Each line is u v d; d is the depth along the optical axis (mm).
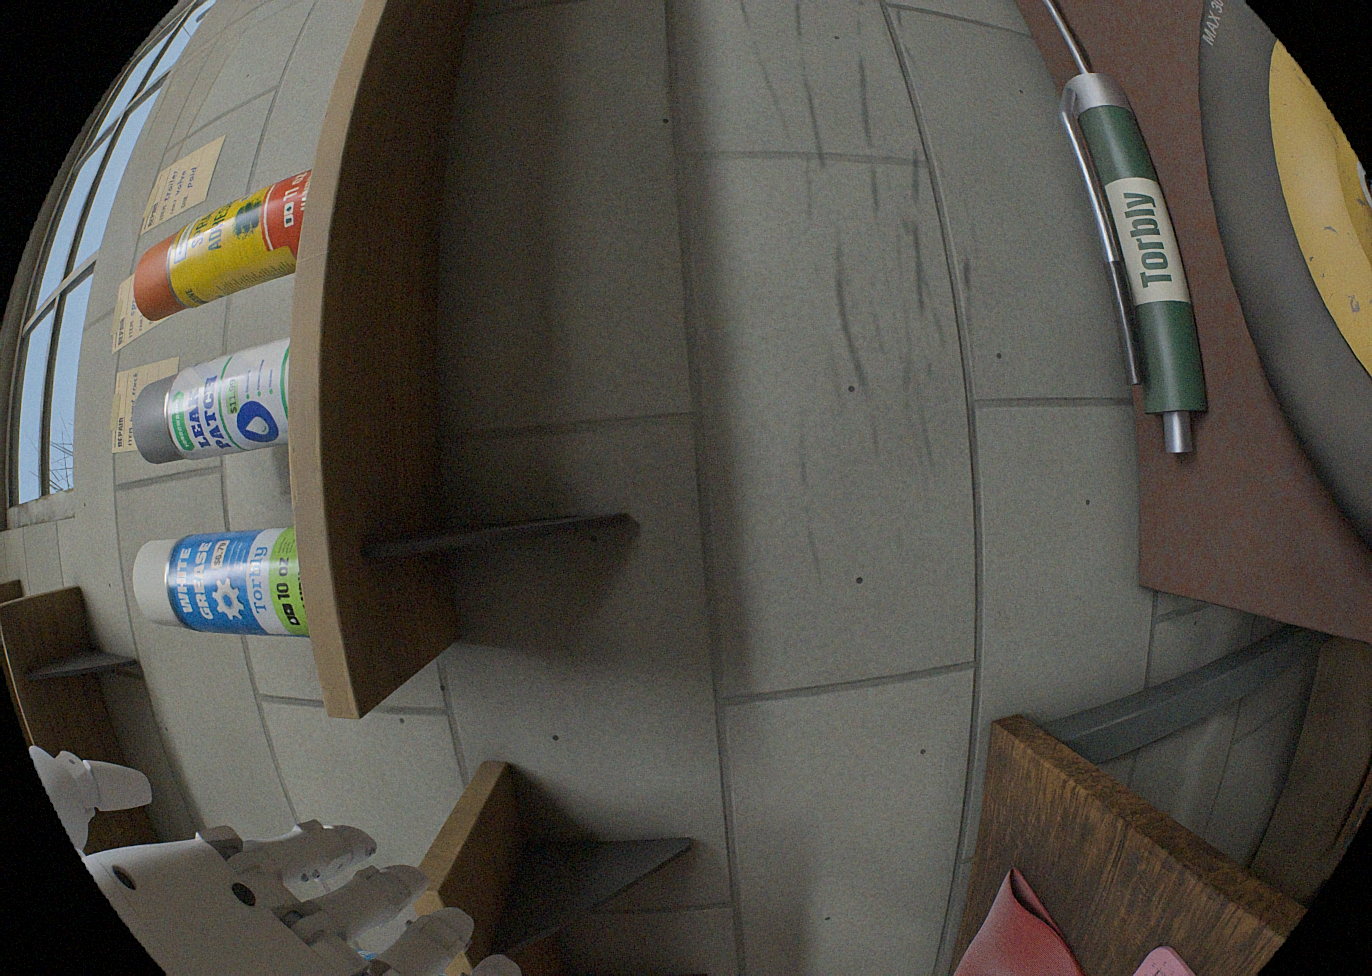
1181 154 303
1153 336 349
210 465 403
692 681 435
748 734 439
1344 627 197
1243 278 223
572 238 419
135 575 270
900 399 438
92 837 233
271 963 53
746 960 448
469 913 277
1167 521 412
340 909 95
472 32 403
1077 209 444
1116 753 407
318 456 248
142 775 91
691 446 430
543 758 430
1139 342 350
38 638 272
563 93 413
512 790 421
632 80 416
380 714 421
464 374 417
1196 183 298
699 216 424
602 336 423
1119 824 259
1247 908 123
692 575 433
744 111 423
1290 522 264
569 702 430
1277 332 203
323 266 244
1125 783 469
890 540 441
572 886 367
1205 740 477
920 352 438
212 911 52
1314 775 415
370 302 299
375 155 280
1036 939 301
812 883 448
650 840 434
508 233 415
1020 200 440
